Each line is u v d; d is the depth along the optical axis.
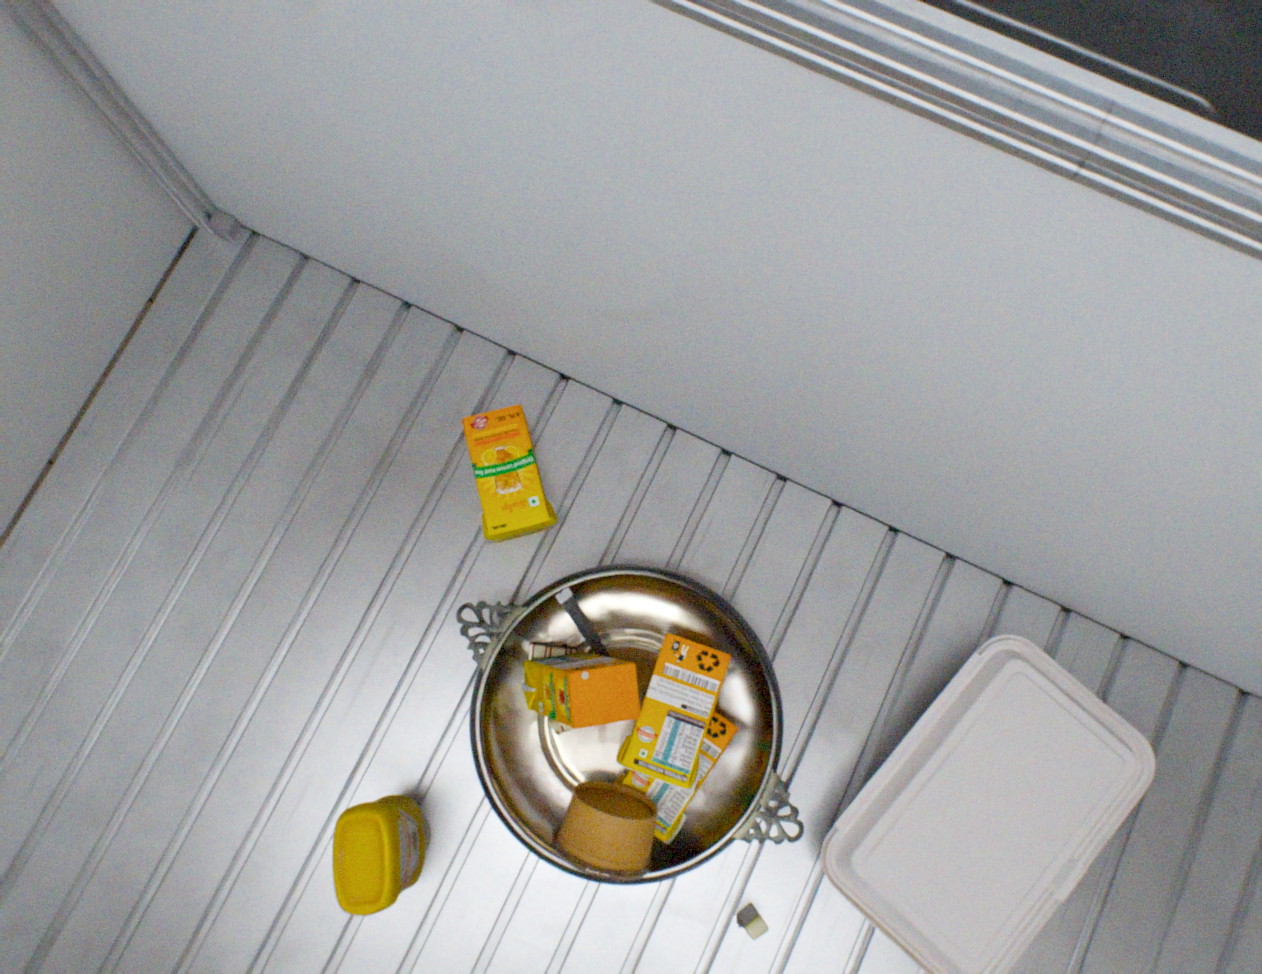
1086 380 0.502
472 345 0.918
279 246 0.937
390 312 0.924
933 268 0.471
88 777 0.838
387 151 0.633
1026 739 0.785
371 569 0.875
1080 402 0.526
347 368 0.913
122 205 0.837
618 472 0.894
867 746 0.857
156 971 0.807
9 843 0.827
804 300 0.561
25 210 0.742
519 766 0.835
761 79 0.401
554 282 0.711
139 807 0.833
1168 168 0.323
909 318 0.526
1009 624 0.867
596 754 0.841
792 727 0.849
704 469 0.894
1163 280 0.403
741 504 0.888
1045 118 0.327
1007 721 0.787
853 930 0.816
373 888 0.685
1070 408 0.537
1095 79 0.330
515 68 0.476
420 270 0.824
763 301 0.586
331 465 0.894
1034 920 0.773
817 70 0.350
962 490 0.723
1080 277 0.426
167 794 0.836
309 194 0.775
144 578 0.873
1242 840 0.831
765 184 0.471
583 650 0.860
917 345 0.550
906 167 0.411
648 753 0.758
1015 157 0.376
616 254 0.619
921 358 0.562
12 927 0.814
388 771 0.840
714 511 0.887
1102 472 0.591
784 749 0.845
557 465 0.895
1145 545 0.663
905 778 0.787
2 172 0.707
